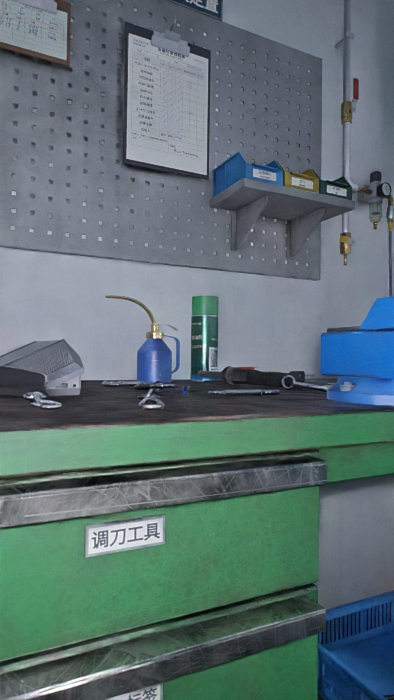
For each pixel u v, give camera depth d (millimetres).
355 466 578
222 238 1249
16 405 528
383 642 1195
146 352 1024
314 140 1391
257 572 496
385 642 1195
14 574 391
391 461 605
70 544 411
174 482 419
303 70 1376
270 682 501
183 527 459
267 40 1321
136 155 1116
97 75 1106
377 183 1445
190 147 1179
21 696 361
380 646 1178
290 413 495
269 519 503
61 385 631
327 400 649
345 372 675
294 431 493
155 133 1138
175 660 417
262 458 500
